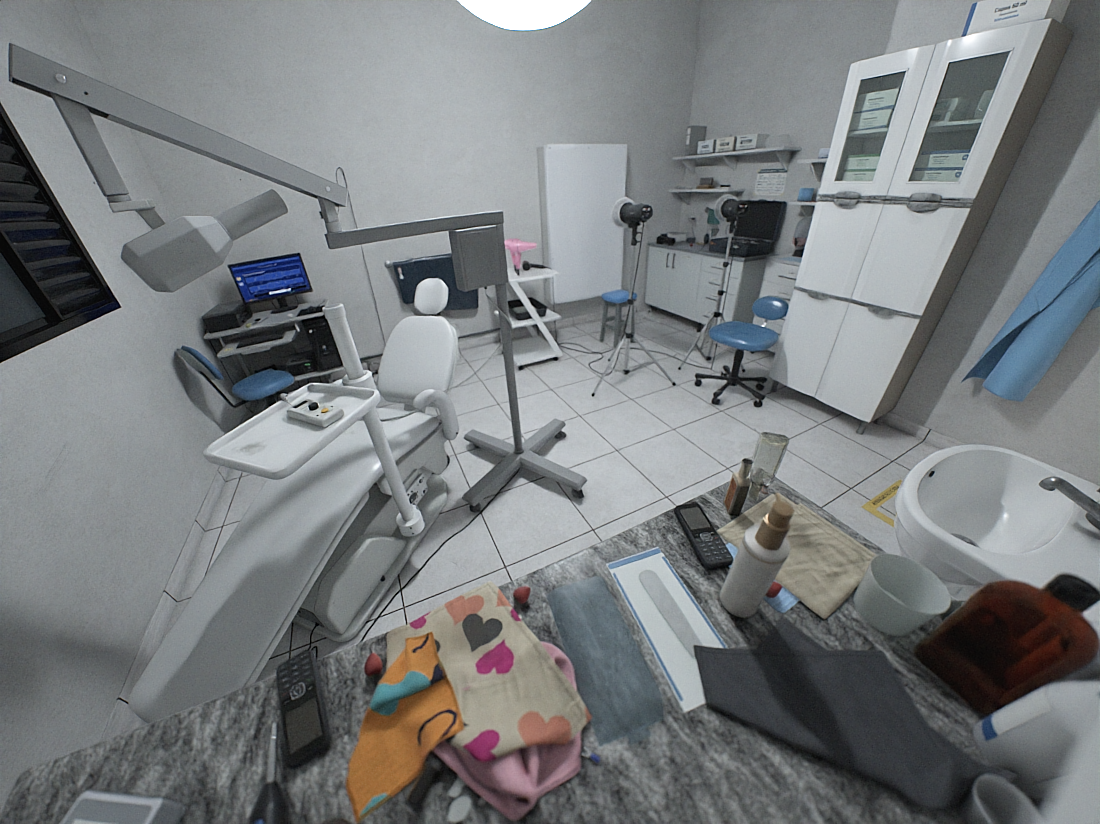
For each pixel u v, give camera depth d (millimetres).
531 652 460
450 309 3404
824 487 1815
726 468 2002
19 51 525
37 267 1231
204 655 989
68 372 1257
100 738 972
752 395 2495
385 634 519
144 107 676
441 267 3188
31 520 985
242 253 2597
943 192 1477
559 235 3388
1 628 826
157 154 2138
